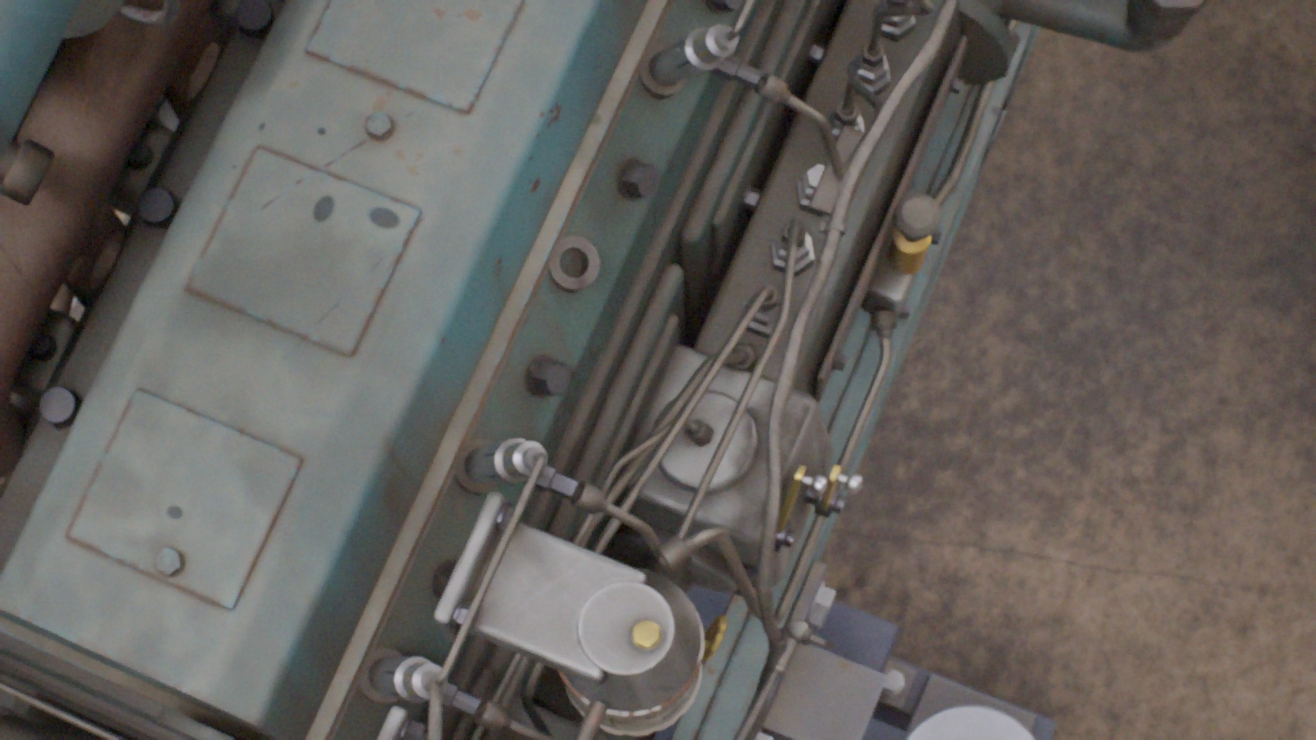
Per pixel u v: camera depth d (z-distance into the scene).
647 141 1.488
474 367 1.416
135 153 1.482
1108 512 2.953
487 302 1.399
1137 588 2.928
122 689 1.376
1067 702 2.892
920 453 2.975
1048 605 2.923
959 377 3.000
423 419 1.367
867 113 1.715
